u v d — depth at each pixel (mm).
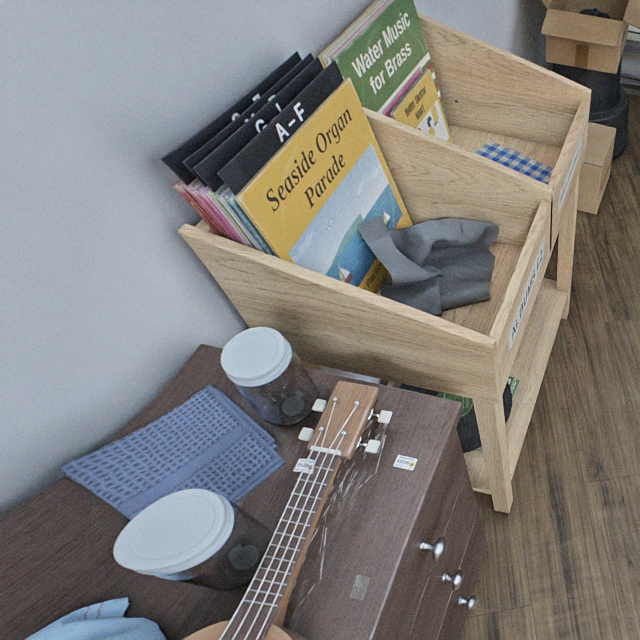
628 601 1318
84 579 577
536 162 1240
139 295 662
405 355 821
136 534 481
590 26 1755
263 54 775
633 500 1463
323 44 891
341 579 596
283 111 707
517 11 1872
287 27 811
